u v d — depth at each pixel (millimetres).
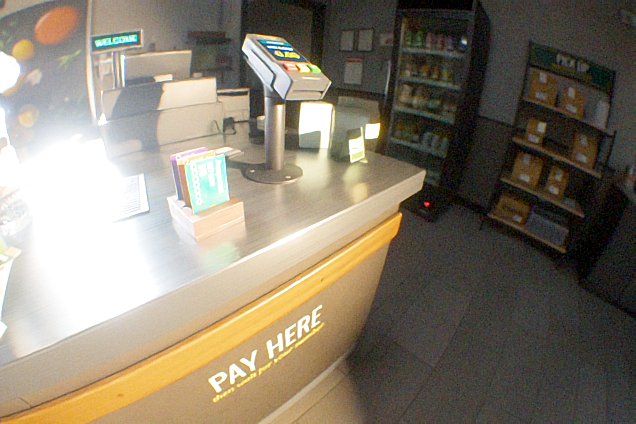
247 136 758
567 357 842
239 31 2188
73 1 883
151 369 253
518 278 1495
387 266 1615
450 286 1455
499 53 1684
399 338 1125
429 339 1112
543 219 1611
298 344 573
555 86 1280
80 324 149
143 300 194
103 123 497
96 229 276
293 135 793
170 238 282
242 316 354
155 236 282
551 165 1675
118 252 245
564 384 704
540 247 1856
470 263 1659
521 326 1116
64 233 254
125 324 178
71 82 1240
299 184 450
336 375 948
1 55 199
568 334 981
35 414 103
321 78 362
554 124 1542
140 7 1538
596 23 828
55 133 1292
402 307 1307
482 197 2307
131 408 254
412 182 543
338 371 966
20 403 92
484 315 1225
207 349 322
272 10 3536
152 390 263
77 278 194
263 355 476
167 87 615
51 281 177
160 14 1725
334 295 599
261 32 3924
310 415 779
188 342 295
